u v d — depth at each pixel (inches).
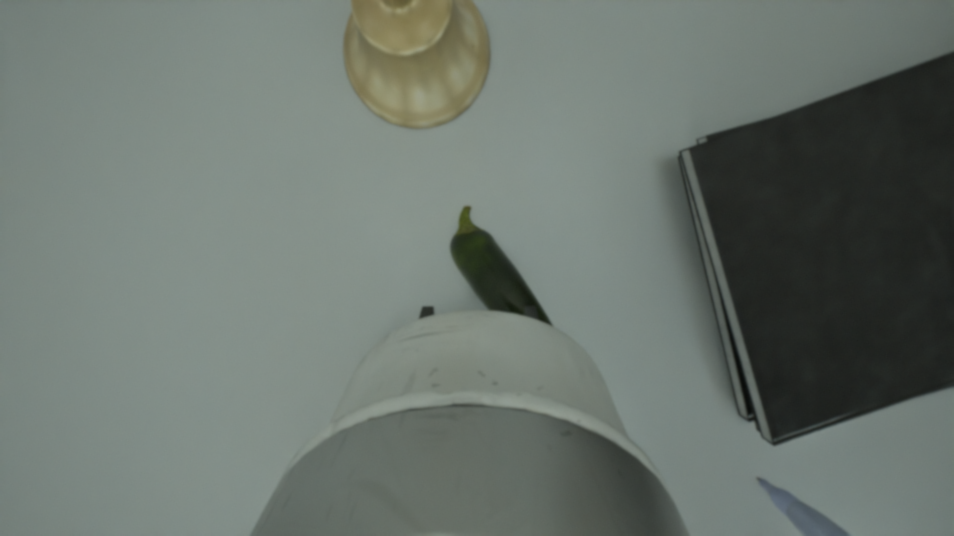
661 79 8.82
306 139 8.79
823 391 8.24
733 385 9.68
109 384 9.34
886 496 10.16
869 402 8.29
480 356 3.49
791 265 7.91
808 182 7.72
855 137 7.64
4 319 9.11
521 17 8.60
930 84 7.56
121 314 9.15
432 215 9.05
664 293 9.39
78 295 9.08
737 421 9.82
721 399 9.74
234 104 8.67
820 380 8.21
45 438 9.46
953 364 8.24
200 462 9.62
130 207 8.88
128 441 9.52
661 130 8.95
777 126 7.58
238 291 9.16
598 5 8.61
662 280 9.36
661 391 9.68
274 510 2.13
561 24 8.64
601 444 2.25
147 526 9.78
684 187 9.11
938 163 7.74
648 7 8.64
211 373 9.37
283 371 9.40
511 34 8.64
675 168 9.06
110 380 9.33
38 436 9.45
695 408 9.75
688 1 8.64
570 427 2.25
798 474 10.03
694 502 10.05
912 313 8.09
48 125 8.63
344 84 8.68
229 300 9.17
